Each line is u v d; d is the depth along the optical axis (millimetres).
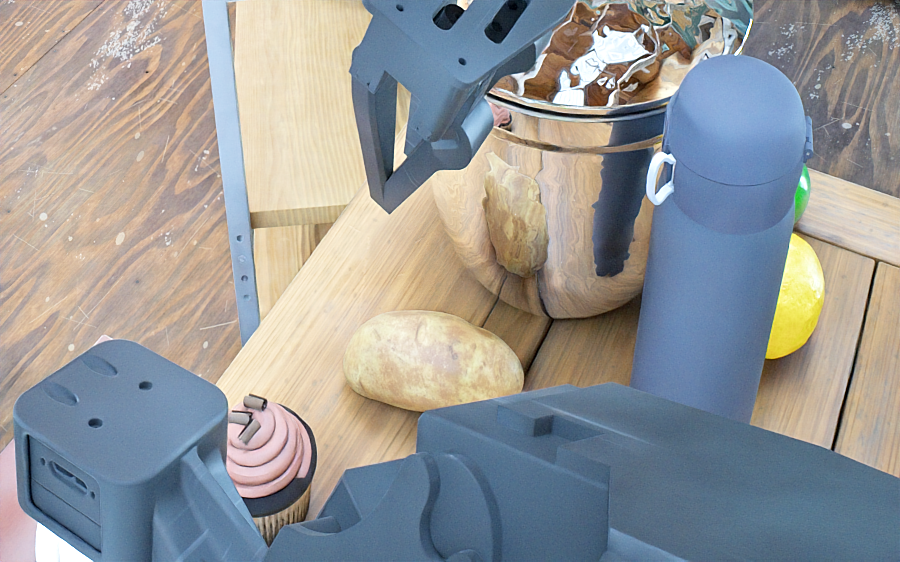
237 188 1174
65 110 2224
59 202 2023
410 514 214
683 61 565
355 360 648
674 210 511
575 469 186
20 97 2273
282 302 734
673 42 572
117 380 305
